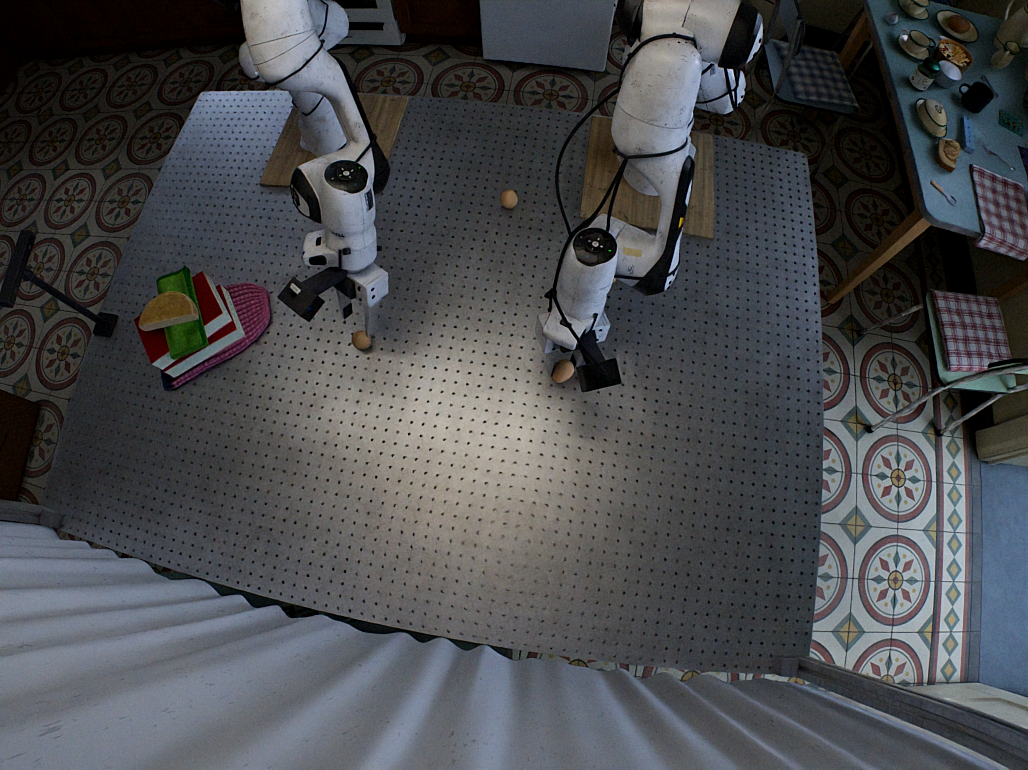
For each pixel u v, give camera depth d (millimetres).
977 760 506
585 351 882
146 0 2256
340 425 1145
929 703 578
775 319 1212
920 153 1462
